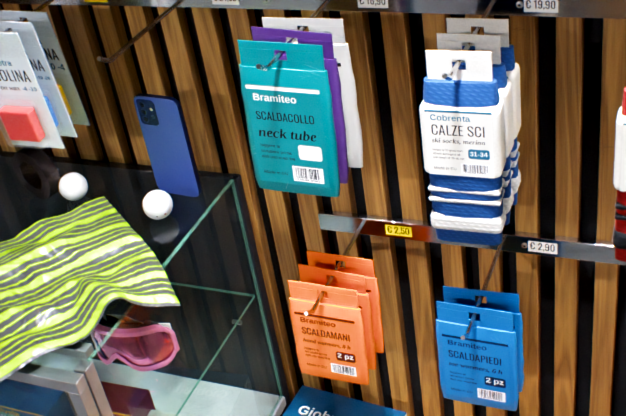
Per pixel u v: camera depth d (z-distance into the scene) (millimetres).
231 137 1410
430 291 1451
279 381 1674
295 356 1682
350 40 1238
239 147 1416
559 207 1269
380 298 1491
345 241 1448
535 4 1103
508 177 1102
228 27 1324
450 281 1417
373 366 1373
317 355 1347
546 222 1318
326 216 1416
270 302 1591
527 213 1294
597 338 1376
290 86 1092
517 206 1293
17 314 1191
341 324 1292
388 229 1386
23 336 1156
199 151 1451
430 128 1036
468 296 1232
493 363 1230
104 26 1376
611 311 1338
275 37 1110
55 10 1410
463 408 1568
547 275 1371
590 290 1358
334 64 1096
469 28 1063
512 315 1177
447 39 1035
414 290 1454
